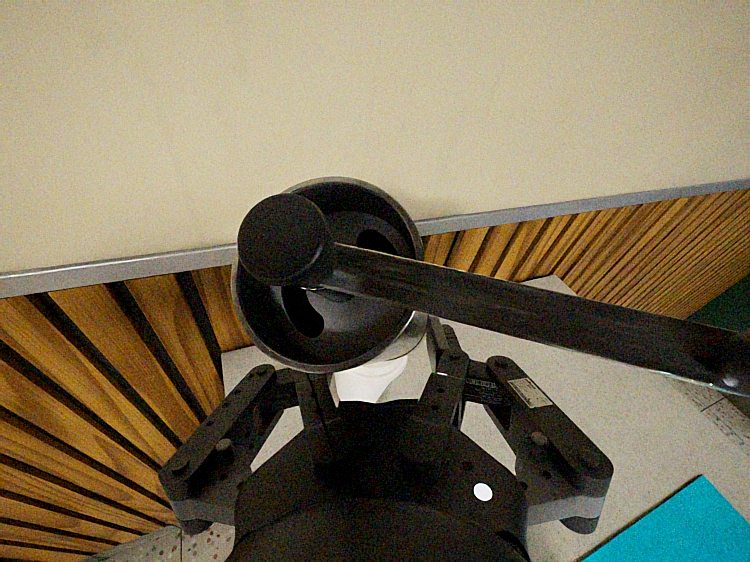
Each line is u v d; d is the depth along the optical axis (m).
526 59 0.310
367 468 0.095
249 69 0.234
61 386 0.383
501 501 0.083
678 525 0.362
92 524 0.722
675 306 1.417
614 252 0.723
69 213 0.258
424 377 0.452
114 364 0.389
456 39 0.273
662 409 0.469
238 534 0.082
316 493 0.089
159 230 0.296
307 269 0.057
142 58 0.209
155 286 0.331
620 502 0.373
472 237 0.476
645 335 0.059
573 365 0.503
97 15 0.188
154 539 0.993
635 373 0.509
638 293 1.036
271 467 0.097
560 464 0.094
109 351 0.371
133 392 0.458
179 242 0.312
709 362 0.056
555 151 0.418
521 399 0.115
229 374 0.416
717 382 0.055
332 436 0.096
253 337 0.083
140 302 0.338
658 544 0.347
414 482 0.089
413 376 0.451
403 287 0.069
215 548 0.998
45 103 0.207
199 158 0.265
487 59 0.295
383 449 0.100
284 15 0.220
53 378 0.369
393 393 0.429
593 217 0.579
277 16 0.219
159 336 0.384
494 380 0.130
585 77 0.351
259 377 0.138
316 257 0.057
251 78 0.238
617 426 0.440
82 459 0.523
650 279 0.975
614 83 0.373
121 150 0.240
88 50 0.197
